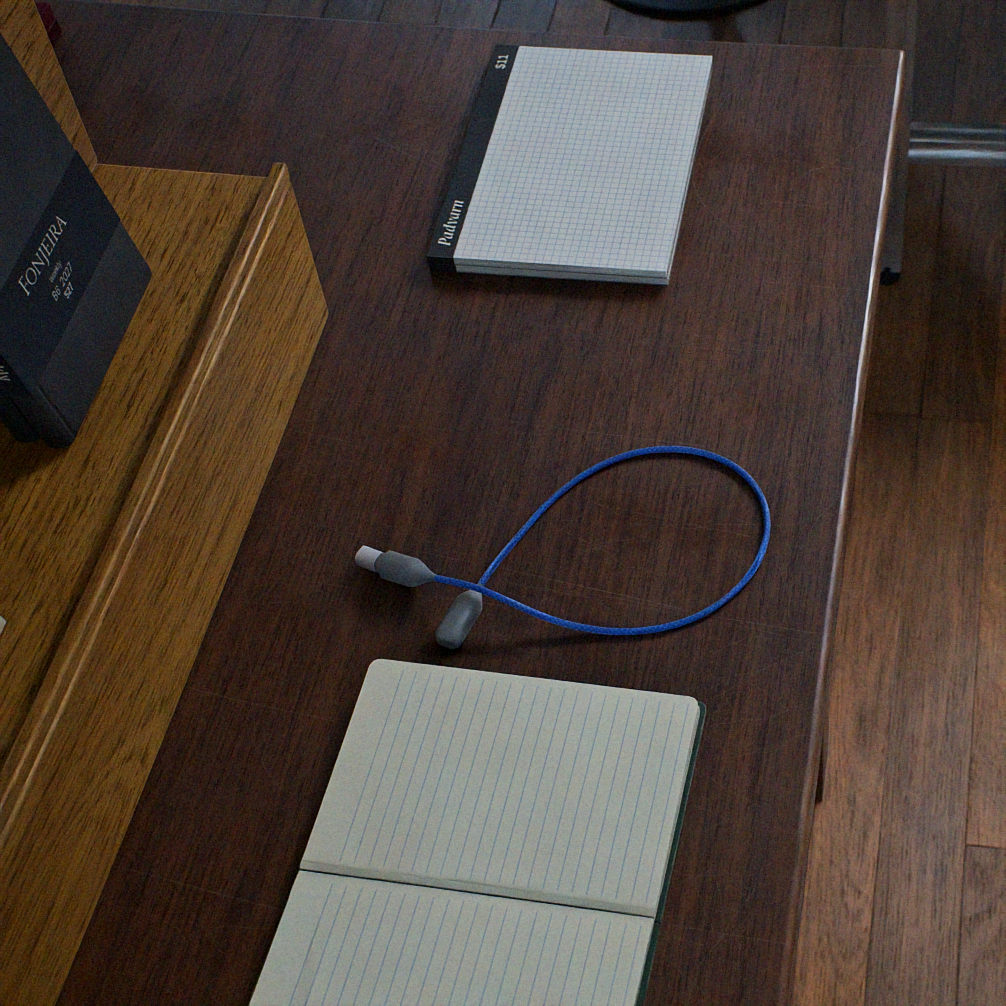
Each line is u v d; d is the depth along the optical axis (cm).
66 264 88.8
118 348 93.1
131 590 85.1
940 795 180.0
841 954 169.8
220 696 91.8
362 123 119.8
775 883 83.8
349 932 82.4
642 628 92.8
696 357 105.3
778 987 80.6
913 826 177.9
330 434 102.7
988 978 167.7
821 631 92.6
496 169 114.7
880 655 190.9
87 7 128.5
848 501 98.5
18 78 86.3
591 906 82.6
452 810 85.8
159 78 123.4
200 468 91.7
